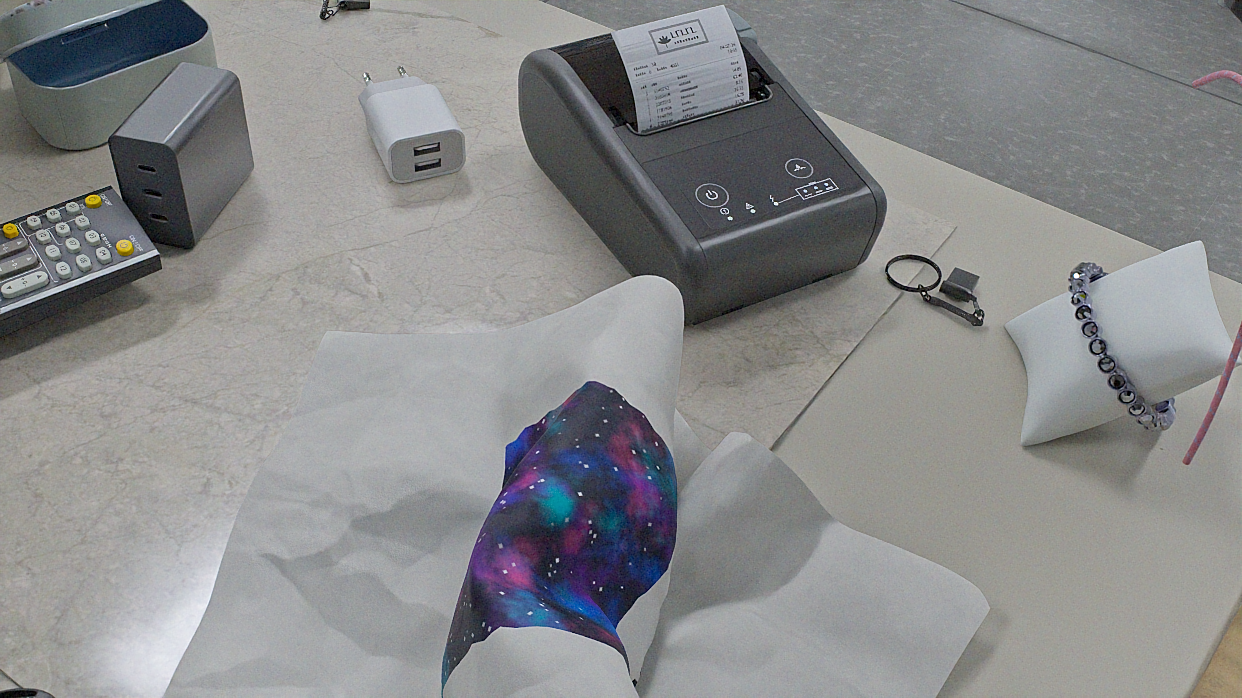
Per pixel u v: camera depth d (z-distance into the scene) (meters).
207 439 0.507
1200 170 2.184
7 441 0.501
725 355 0.554
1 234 0.548
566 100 0.584
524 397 0.479
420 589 0.456
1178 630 0.465
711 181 0.558
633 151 0.564
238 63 0.699
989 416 0.538
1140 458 0.525
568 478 0.421
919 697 0.438
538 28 0.741
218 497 0.487
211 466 0.497
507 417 0.488
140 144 0.552
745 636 0.435
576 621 0.391
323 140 0.652
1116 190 2.130
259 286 0.572
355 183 0.628
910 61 2.386
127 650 0.438
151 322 0.552
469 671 0.387
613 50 0.604
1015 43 2.452
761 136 0.580
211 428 0.511
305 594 0.454
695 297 0.544
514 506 0.411
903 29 2.468
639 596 0.433
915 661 0.442
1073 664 0.453
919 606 0.450
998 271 0.605
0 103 0.667
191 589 0.457
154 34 0.696
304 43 0.716
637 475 0.435
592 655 0.375
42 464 0.494
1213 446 0.531
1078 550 0.489
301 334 0.551
